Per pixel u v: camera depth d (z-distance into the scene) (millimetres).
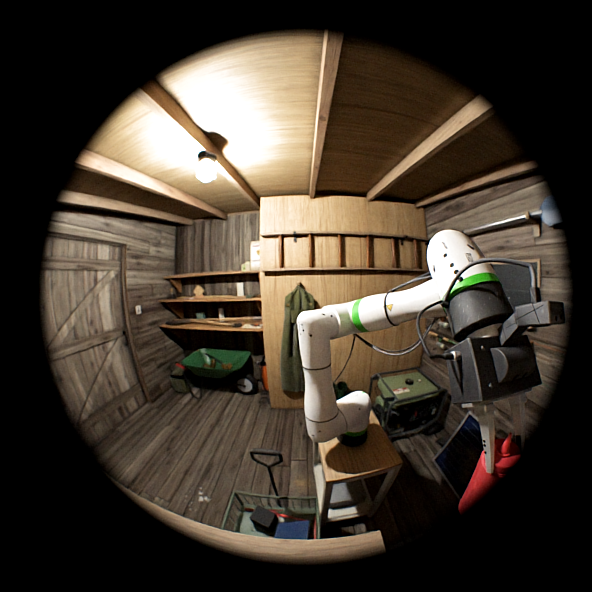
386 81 287
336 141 710
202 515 465
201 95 313
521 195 466
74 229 622
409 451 973
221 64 211
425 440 1036
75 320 712
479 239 889
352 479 432
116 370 1100
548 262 385
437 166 768
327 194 1593
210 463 900
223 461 948
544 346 379
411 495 592
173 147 557
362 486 628
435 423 1054
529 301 520
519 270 583
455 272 194
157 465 713
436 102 309
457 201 1030
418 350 1666
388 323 467
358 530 443
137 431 955
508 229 625
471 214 917
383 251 1559
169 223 1926
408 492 621
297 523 397
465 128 325
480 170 627
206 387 1998
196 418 1387
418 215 1520
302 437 1298
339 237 1487
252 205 1855
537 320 76
